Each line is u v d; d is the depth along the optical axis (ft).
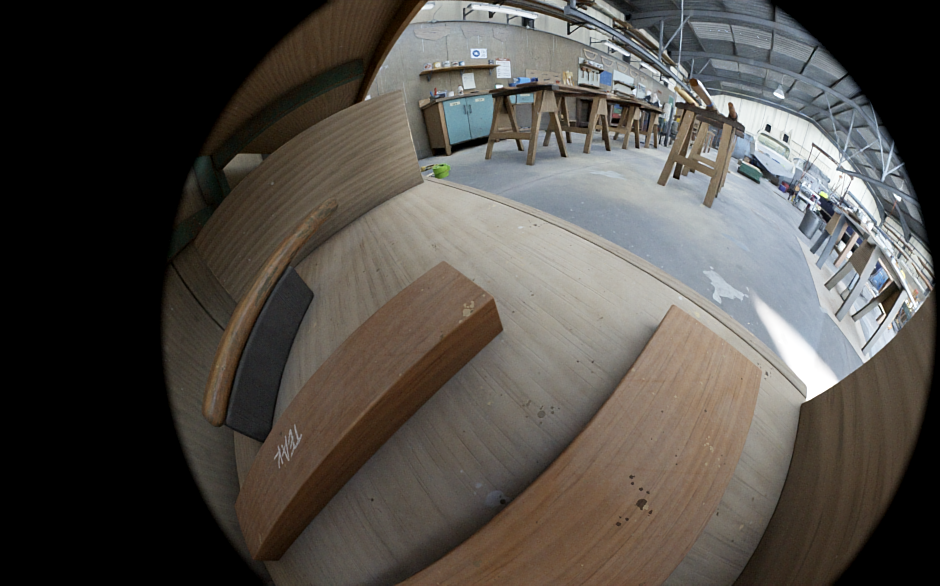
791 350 1.647
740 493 0.203
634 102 5.729
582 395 0.338
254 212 0.290
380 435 0.256
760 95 12.352
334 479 0.184
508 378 0.356
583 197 3.586
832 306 2.125
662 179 4.344
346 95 0.826
